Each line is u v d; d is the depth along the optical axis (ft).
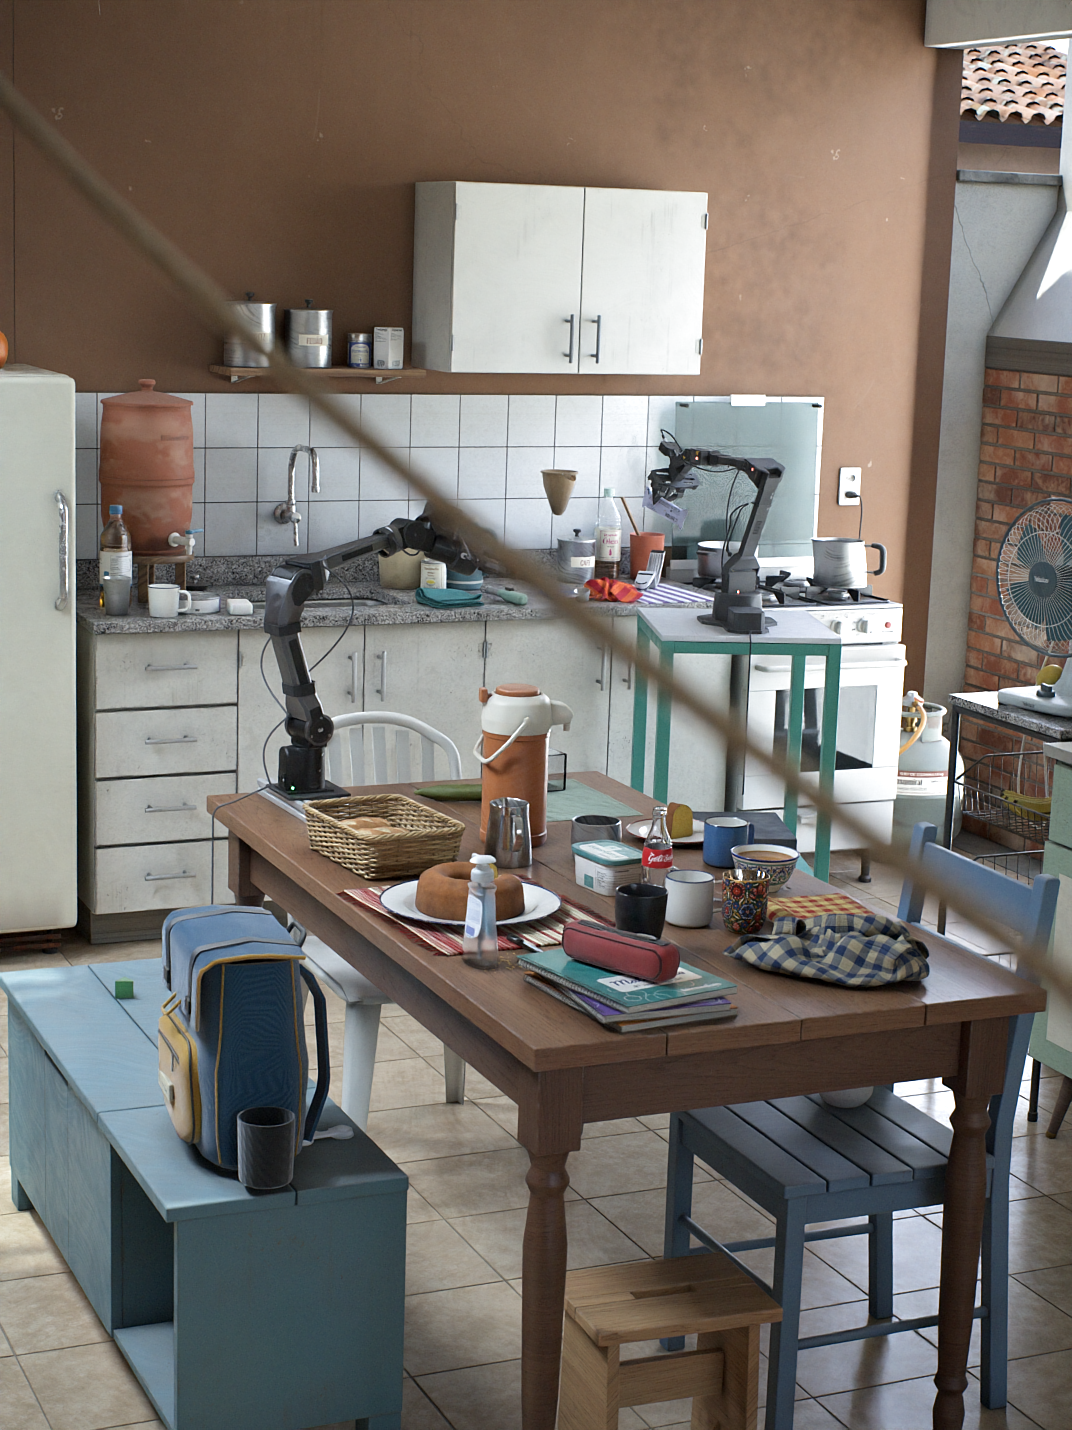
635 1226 15.196
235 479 22.191
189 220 21.589
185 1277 11.562
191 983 11.755
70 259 21.224
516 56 22.551
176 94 21.329
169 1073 12.058
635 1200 15.613
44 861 20.033
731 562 20.905
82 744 20.668
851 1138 12.737
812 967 11.869
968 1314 12.341
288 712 15.157
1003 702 17.492
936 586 25.571
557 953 11.806
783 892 13.586
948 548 25.542
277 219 21.916
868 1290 14.362
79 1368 13.036
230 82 21.504
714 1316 11.676
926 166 24.562
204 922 12.140
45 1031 13.911
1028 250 25.250
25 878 19.994
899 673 23.176
